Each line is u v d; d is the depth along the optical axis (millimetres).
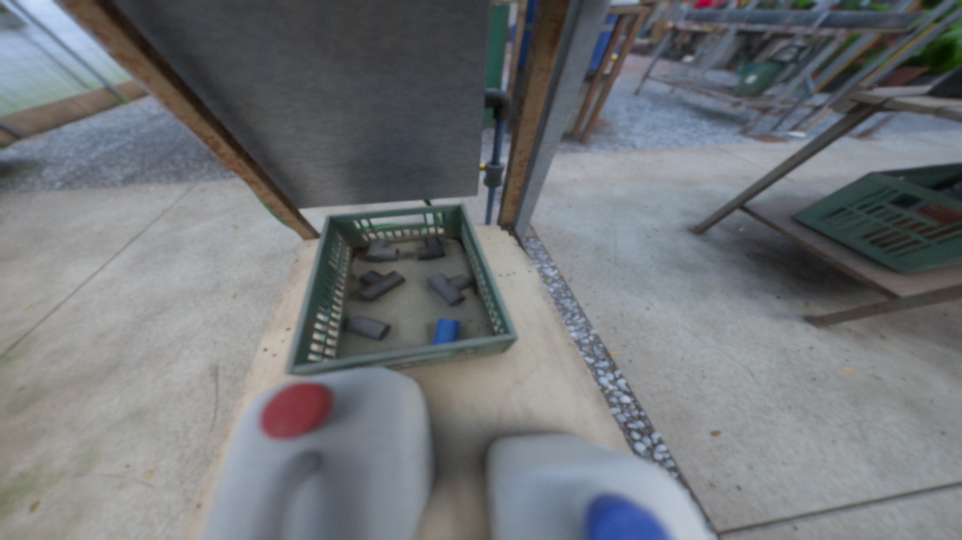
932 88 516
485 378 412
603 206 1112
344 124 458
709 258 882
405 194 628
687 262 869
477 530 293
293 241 954
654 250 912
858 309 620
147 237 973
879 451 500
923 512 440
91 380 601
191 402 567
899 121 1900
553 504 175
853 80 1469
